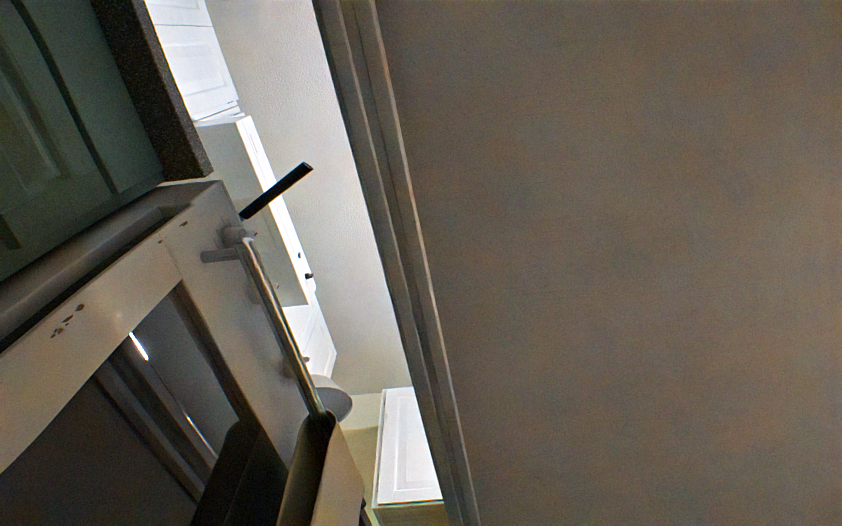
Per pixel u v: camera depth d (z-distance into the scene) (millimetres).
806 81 546
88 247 499
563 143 582
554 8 507
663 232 647
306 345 2046
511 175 602
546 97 554
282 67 2035
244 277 730
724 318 724
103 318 421
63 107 502
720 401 817
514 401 808
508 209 626
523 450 873
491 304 705
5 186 415
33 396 332
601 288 692
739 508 997
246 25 1949
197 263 594
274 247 1595
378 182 556
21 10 471
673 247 659
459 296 697
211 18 1932
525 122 568
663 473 920
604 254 663
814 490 966
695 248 660
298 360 693
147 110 663
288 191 2321
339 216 2393
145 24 617
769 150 590
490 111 561
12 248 424
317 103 2113
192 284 575
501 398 804
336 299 2655
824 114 566
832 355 770
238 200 1507
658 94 554
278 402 755
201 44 1592
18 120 441
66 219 484
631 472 915
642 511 990
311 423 775
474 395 800
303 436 748
